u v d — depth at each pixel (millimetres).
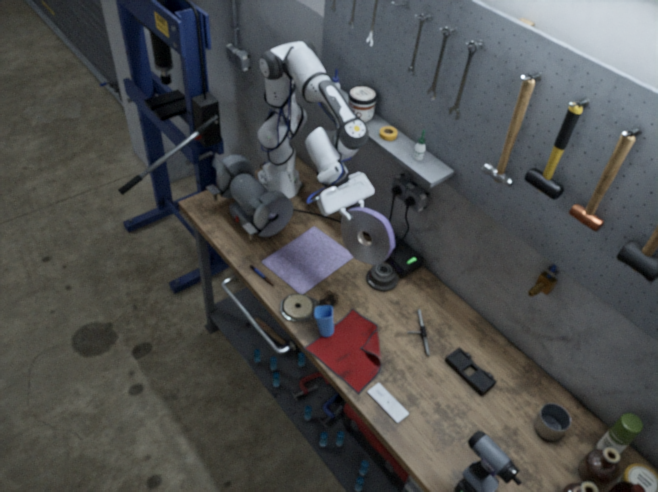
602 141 1459
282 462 2667
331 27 2128
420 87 1891
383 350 2049
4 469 2570
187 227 3532
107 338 3074
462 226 2070
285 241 2391
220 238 2381
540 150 1619
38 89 4663
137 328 3130
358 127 1889
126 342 3064
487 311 2154
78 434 2701
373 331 2097
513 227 1819
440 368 2011
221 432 2750
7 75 4779
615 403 1839
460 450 1808
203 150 2830
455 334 2116
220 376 2957
